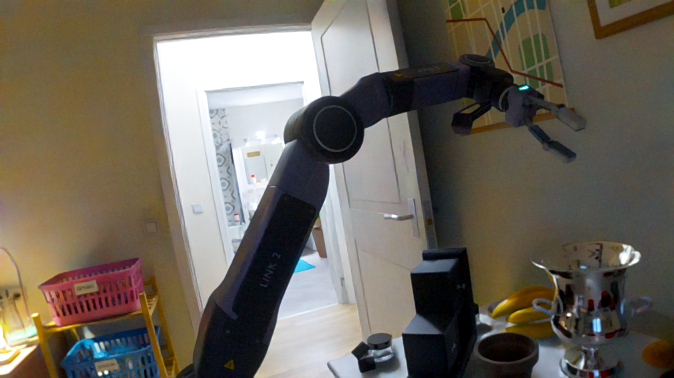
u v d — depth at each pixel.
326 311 3.304
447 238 1.413
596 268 0.667
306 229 0.429
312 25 1.953
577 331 0.582
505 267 1.136
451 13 1.139
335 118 0.434
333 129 0.432
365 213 1.724
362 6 1.355
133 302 1.439
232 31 1.895
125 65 1.700
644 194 0.688
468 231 1.286
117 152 1.698
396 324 1.608
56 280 1.485
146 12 1.724
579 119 0.411
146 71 1.725
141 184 1.739
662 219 0.658
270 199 0.420
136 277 1.495
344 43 1.590
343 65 1.649
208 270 3.031
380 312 1.771
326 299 3.624
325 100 0.432
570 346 0.740
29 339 1.339
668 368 0.572
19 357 1.155
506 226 1.105
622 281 0.550
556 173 0.900
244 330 0.390
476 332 0.869
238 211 6.130
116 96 1.690
